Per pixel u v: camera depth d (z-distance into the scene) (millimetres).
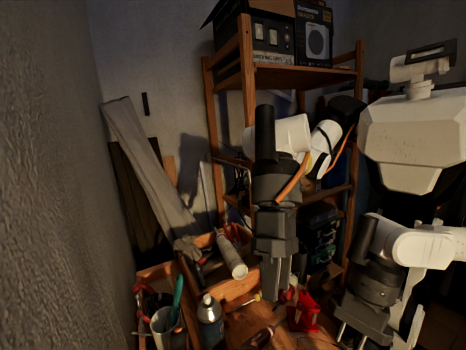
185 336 353
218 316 378
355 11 1724
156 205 939
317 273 1422
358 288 360
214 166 1297
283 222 274
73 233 303
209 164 1339
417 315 611
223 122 1327
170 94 1143
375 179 592
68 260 261
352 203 1306
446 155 419
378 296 336
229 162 1054
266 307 527
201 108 1242
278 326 471
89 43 836
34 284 184
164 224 957
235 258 573
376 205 1780
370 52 1723
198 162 1300
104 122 920
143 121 1105
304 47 976
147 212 1018
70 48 500
